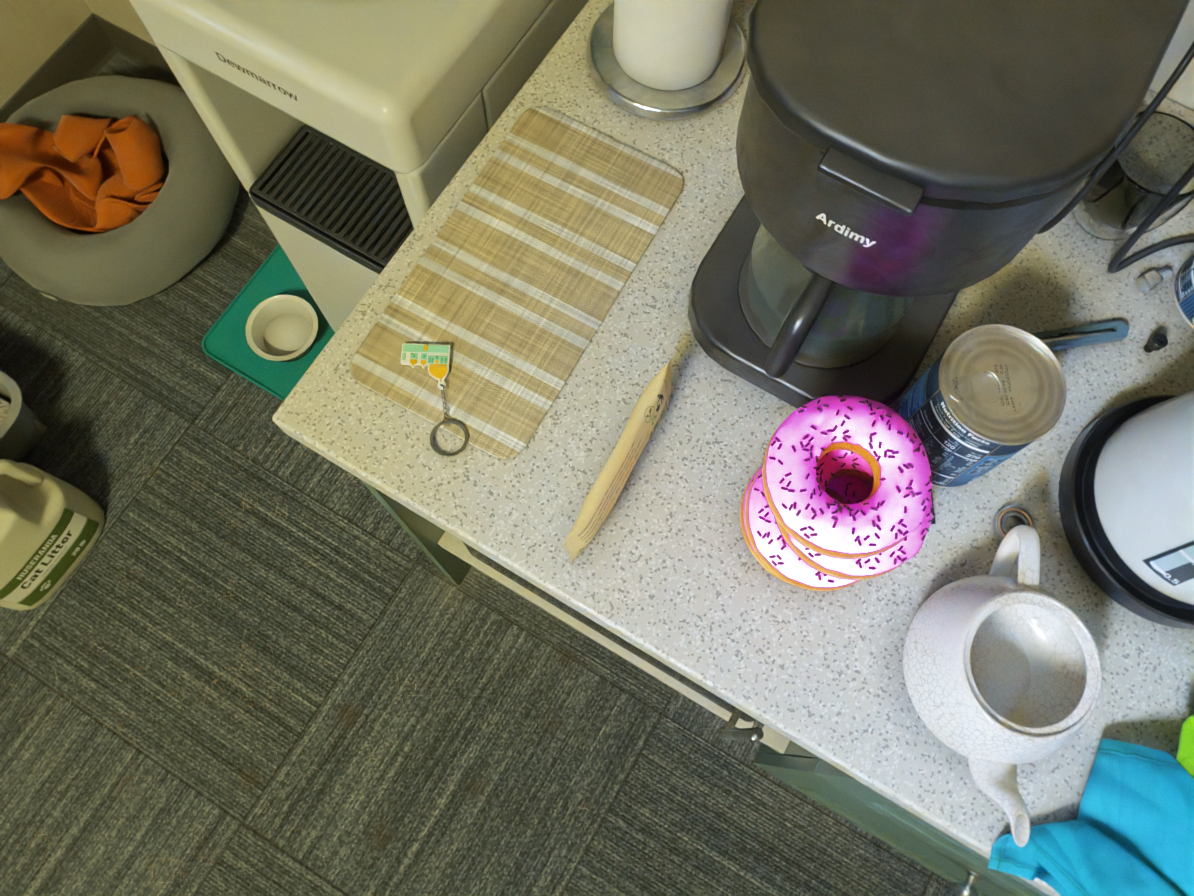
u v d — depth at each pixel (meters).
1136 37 0.438
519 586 1.286
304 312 1.711
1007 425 0.606
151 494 1.624
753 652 0.665
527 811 1.473
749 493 0.642
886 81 0.427
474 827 1.465
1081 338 0.737
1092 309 0.756
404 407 0.717
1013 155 0.416
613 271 0.756
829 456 0.600
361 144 0.788
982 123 0.421
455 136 0.829
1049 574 0.686
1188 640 0.672
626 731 1.514
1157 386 0.735
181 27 0.780
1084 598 0.681
